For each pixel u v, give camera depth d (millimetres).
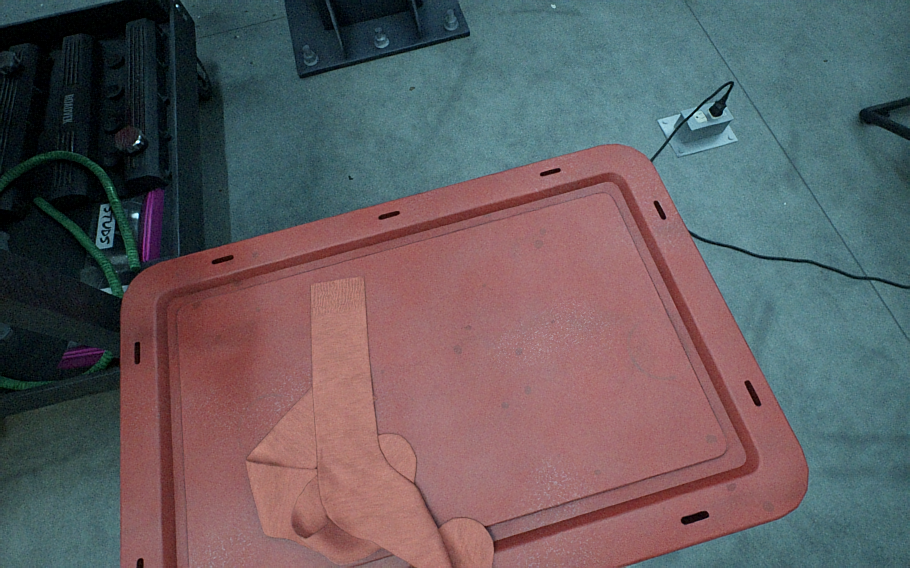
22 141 959
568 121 1151
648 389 538
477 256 612
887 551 788
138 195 929
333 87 1236
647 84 1179
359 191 1112
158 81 1006
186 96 980
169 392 577
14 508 895
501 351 564
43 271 533
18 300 492
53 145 989
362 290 602
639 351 555
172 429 561
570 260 603
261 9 1361
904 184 1036
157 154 925
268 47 1303
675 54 1209
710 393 540
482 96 1196
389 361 568
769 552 798
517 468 516
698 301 567
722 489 491
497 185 643
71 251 891
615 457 514
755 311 951
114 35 1101
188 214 865
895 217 1009
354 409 545
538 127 1150
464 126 1164
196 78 1054
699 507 486
